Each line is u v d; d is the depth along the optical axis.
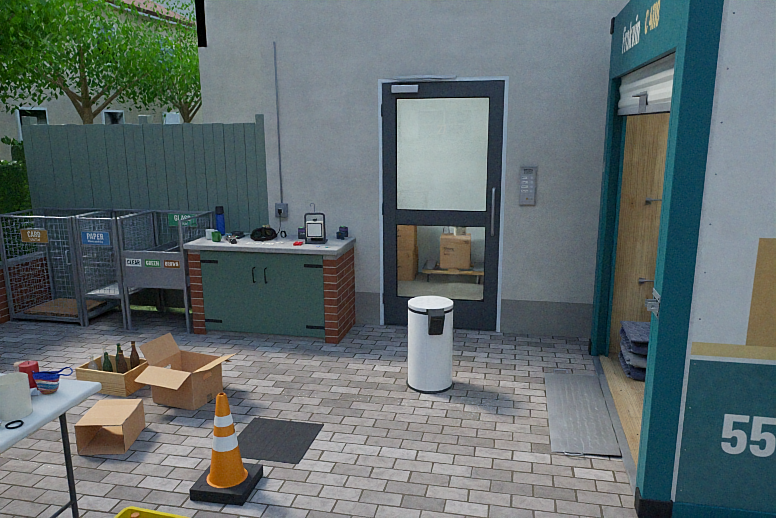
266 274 5.023
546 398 4.008
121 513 2.460
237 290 5.111
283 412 3.838
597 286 4.555
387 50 4.971
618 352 4.728
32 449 3.423
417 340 4.039
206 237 5.297
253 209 5.534
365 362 4.638
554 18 4.658
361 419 3.740
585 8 4.598
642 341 4.136
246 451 3.375
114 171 5.749
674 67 2.484
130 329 5.404
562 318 5.140
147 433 3.587
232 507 2.886
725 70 2.331
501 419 3.725
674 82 2.474
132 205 5.786
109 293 5.469
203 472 3.181
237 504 2.899
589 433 3.519
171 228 5.716
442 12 4.818
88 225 5.470
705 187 2.435
